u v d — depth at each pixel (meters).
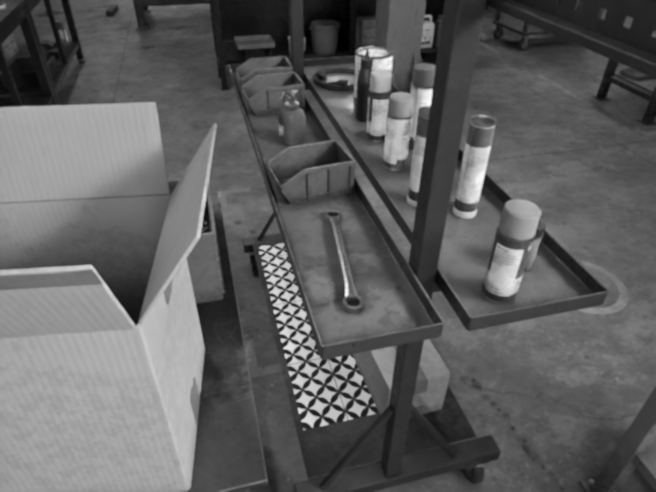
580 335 2.148
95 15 6.595
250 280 2.411
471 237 1.128
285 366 1.741
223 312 0.902
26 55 4.522
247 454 0.685
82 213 0.654
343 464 1.353
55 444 0.554
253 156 3.440
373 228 1.152
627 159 3.460
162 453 0.588
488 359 2.037
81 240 0.678
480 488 1.613
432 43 4.862
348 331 0.896
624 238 2.717
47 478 0.591
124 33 5.908
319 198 1.252
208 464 0.673
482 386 1.931
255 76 1.716
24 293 0.386
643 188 3.147
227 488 0.648
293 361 1.758
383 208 2.932
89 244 0.683
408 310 0.940
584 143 3.656
